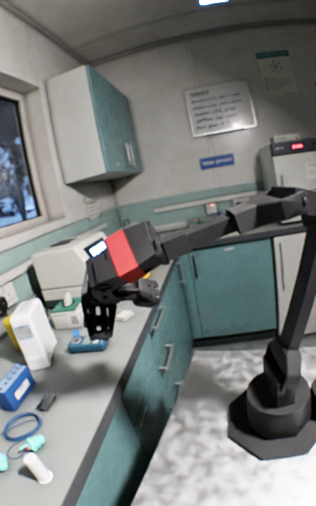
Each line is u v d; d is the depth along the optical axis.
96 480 0.446
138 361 0.833
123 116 1.959
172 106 2.116
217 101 2.031
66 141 1.516
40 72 1.383
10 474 0.337
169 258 0.357
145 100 2.136
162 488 0.358
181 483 0.363
